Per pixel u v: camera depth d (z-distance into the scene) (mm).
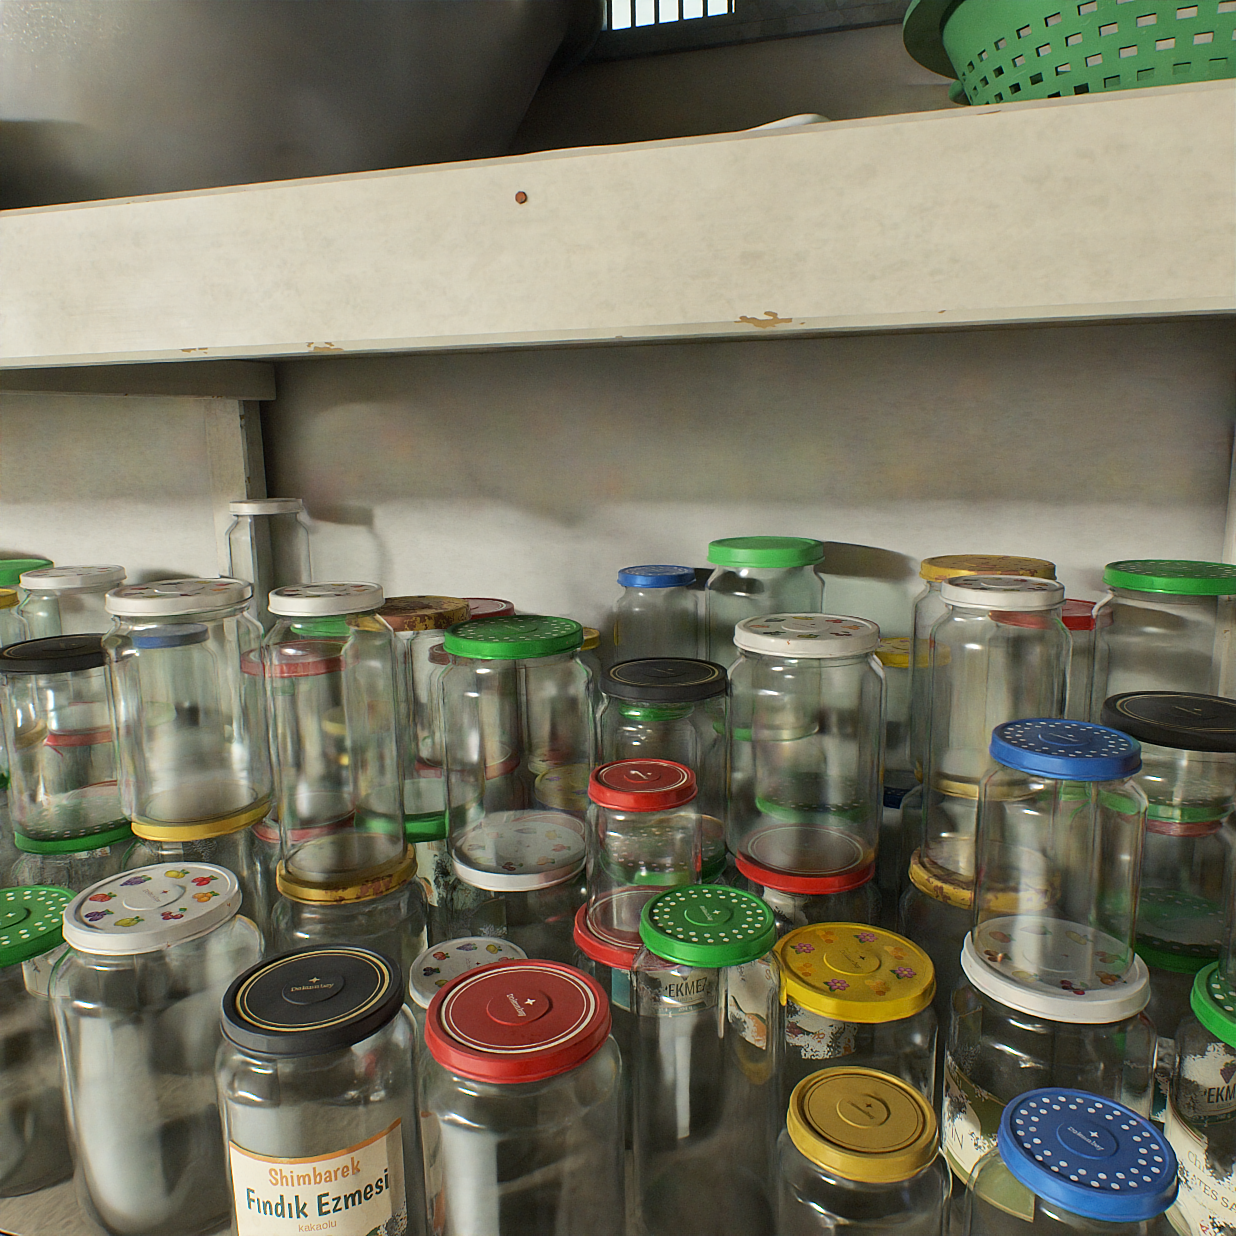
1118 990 465
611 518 901
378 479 965
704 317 304
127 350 369
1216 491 754
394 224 328
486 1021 451
